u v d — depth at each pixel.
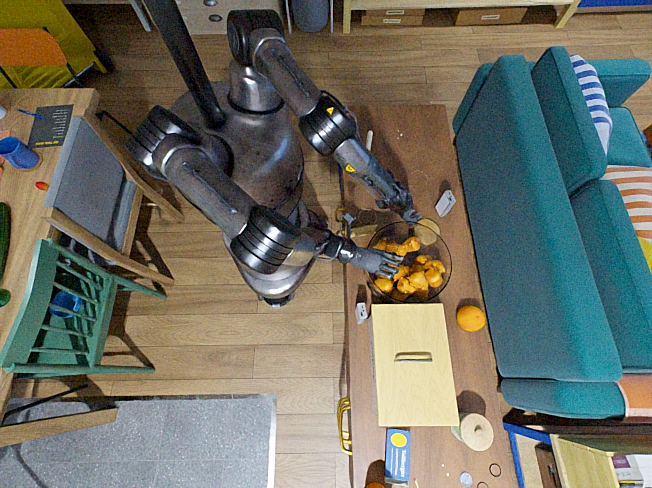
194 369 1.753
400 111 1.384
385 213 1.213
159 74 2.518
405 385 0.853
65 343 1.372
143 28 2.700
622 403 1.141
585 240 1.246
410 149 1.314
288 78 0.714
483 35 2.630
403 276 1.035
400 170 1.279
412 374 0.862
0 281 1.166
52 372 1.136
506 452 0.938
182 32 0.667
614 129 1.756
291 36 2.652
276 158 0.896
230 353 1.780
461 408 0.978
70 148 1.174
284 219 0.601
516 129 1.414
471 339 1.048
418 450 0.941
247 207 0.585
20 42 1.581
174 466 1.597
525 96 1.455
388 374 0.862
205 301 1.884
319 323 1.832
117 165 1.466
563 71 1.416
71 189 1.169
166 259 1.978
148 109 2.396
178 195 2.136
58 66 2.171
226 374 1.742
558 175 1.309
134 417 1.675
